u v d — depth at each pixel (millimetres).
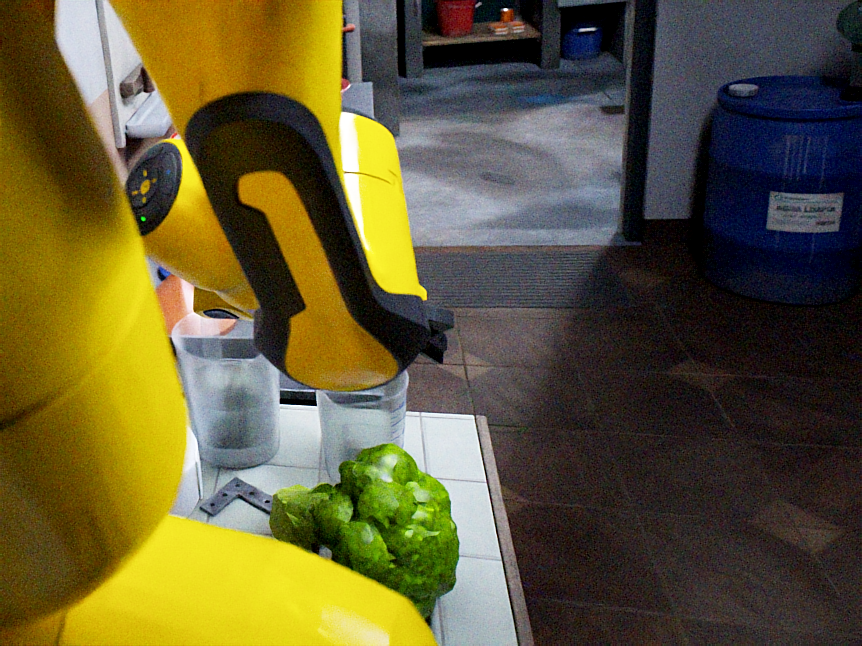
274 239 416
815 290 2514
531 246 3152
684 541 1816
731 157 2561
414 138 4451
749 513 1859
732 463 2003
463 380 2455
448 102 4943
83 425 218
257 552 320
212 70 370
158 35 371
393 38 4357
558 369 2441
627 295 2739
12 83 189
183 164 556
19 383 203
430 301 2882
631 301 2703
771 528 1814
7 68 188
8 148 188
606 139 4035
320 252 421
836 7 2631
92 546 237
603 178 3623
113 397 223
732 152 2554
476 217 3452
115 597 311
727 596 1678
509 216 3415
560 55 5525
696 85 2819
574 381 2375
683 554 1785
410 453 944
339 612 292
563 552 1836
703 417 2163
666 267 2871
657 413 2203
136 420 234
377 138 536
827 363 2287
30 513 223
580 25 5259
